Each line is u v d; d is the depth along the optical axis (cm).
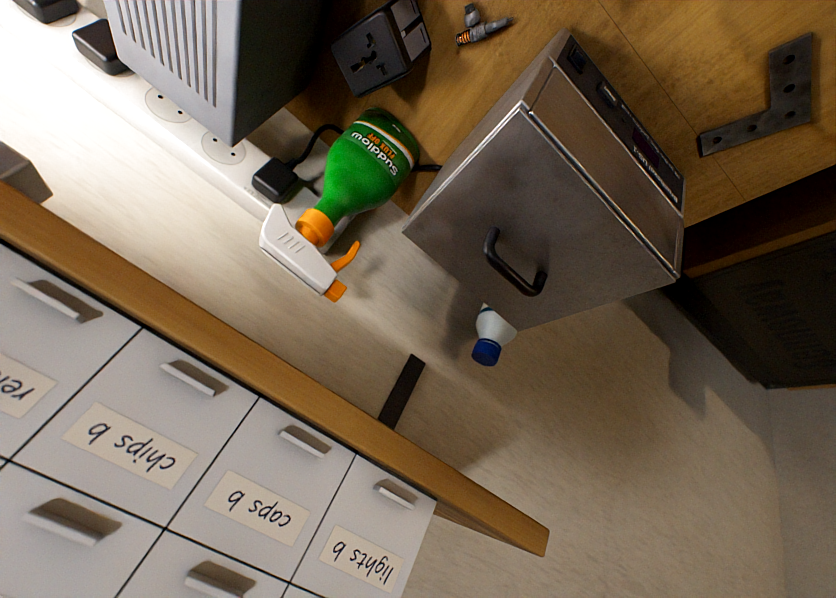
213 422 17.5
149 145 36.0
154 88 34.1
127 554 14.8
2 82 31.3
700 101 27.1
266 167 35.6
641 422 66.7
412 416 43.1
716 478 75.2
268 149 42.5
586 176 22.6
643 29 25.3
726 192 31.2
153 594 14.9
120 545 14.8
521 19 27.8
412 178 44.9
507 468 48.3
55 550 13.9
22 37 31.8
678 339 82.3
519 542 23.6
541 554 24.3
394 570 20.0
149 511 15.5
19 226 15.0
